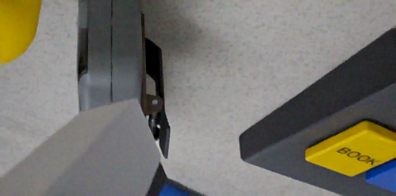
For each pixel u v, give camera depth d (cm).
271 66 32.8
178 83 33.4
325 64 32.9
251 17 30.3
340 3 29.9
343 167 34.9
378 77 30.9
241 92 34.2
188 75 33.0
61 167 5.2
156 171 6.5
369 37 31.7
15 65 31.8
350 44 32.0
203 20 30.3
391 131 33.0
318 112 33.0
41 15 29.5
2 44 18.9
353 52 32.4
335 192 38.8
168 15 30.0
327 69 33.2
